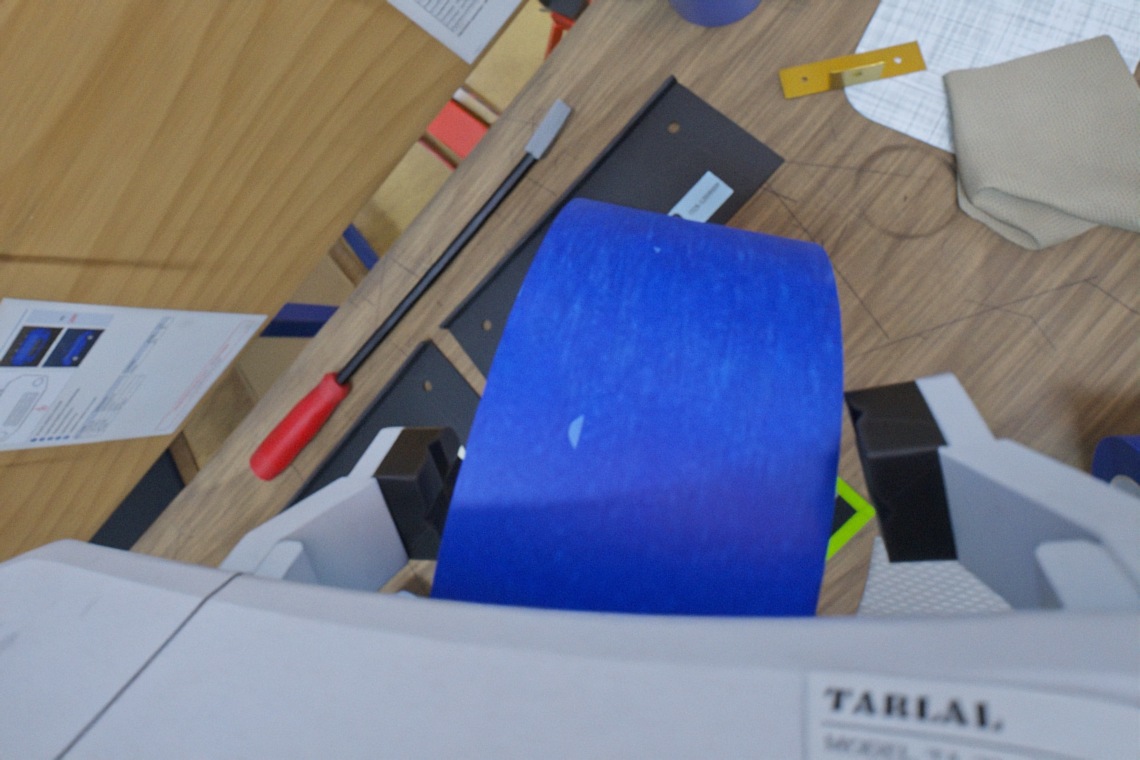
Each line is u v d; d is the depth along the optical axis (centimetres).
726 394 8.3
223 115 33.5
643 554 7.6
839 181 38.9
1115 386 27.4
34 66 25.7
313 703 5.4
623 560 7.7
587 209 12.7
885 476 6.7
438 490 10.5
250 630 6.6
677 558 7.4
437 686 5.2
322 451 56.1
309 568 8.9
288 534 9.5
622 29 51.2
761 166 41.7
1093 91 31.0
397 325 55.5
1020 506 5.3
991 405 30.6
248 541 9.6
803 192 40.0
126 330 39.2
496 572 8.4
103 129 29.6
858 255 37.0
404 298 54.1
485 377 48.9
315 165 40.5
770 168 41.3
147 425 47.5
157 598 7.7
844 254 37.5
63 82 27.0
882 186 37.3
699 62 46.7
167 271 38.2
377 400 52.5
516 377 9.5
